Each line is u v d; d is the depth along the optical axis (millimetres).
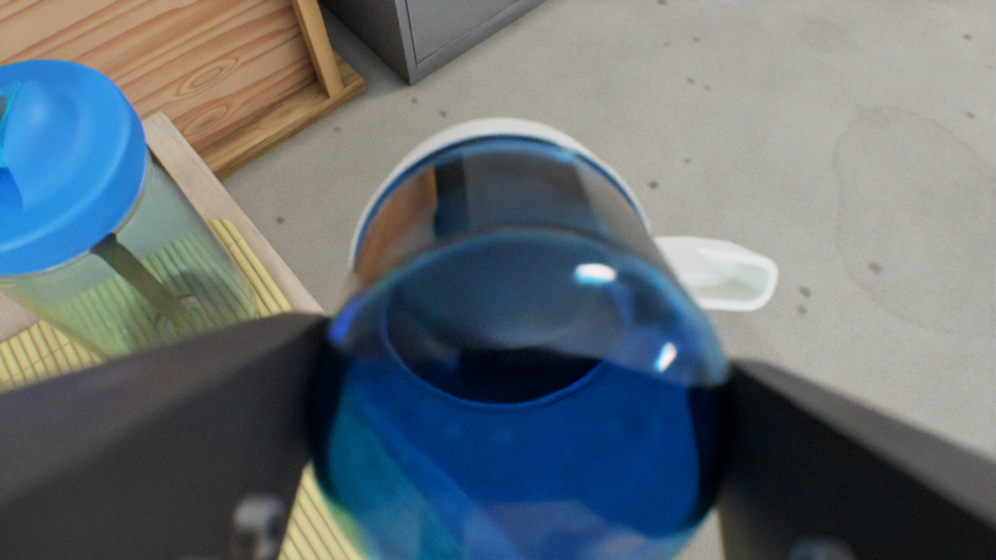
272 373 72
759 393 81
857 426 63
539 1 1704
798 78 1581
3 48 1108
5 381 331
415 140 1533
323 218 1446
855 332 1292
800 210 1418
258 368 67
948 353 1267
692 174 1468
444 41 1560
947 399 1228
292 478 84
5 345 340
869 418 67
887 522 53
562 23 1685
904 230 1389
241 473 65
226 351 67
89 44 1192
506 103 1574
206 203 380
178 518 52
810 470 67
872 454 56
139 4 1204
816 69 1592
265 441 72
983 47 1608
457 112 1566
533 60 1632
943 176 1446
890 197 1426
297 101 1545
